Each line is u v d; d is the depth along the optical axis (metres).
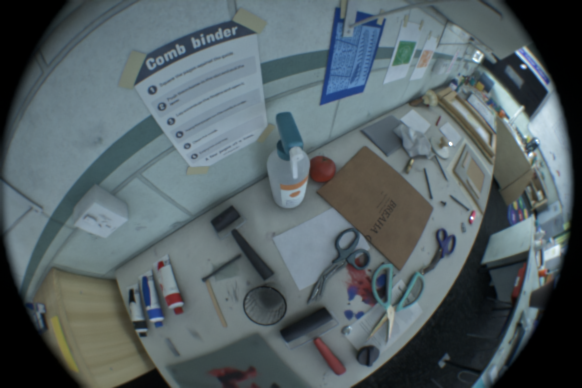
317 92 0.293
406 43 0.270
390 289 0.289
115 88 0.100
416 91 0.559
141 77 0.113
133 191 0.211
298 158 0.204
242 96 0.217
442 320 0.727
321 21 0.167
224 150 0.280
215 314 0.285
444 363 0.481
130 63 0.093
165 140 0.195
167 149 0.207
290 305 0.299
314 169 0.377
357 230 0.355
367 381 0.591
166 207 0.293
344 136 0.488
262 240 0.361
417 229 0.352
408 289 0.282
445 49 0.375
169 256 0.338
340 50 0.227
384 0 0.149
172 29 0.095
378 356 0.204
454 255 0.312
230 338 0.260
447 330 0.663
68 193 0.113
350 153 0.460
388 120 0.526
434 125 0.538
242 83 0.200
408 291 0.279
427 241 0.340
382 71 0.332
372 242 0.347
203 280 0.309
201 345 0.245
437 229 0.352
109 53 0.068
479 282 0.787
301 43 0.189
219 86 0.184
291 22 0.154
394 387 0.502
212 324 0.273
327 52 0.222
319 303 0.299
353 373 0.209
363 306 0.288
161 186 0.248
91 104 0.087
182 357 0.221
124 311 0.287
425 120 0.541
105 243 0.226
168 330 0.252
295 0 0.126
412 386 0.453
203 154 0.258
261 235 0.366
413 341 0.700
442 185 0.411
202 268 0.331
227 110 0.222
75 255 0.167
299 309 0.294
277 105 0.270
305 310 0.293
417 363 0.581
